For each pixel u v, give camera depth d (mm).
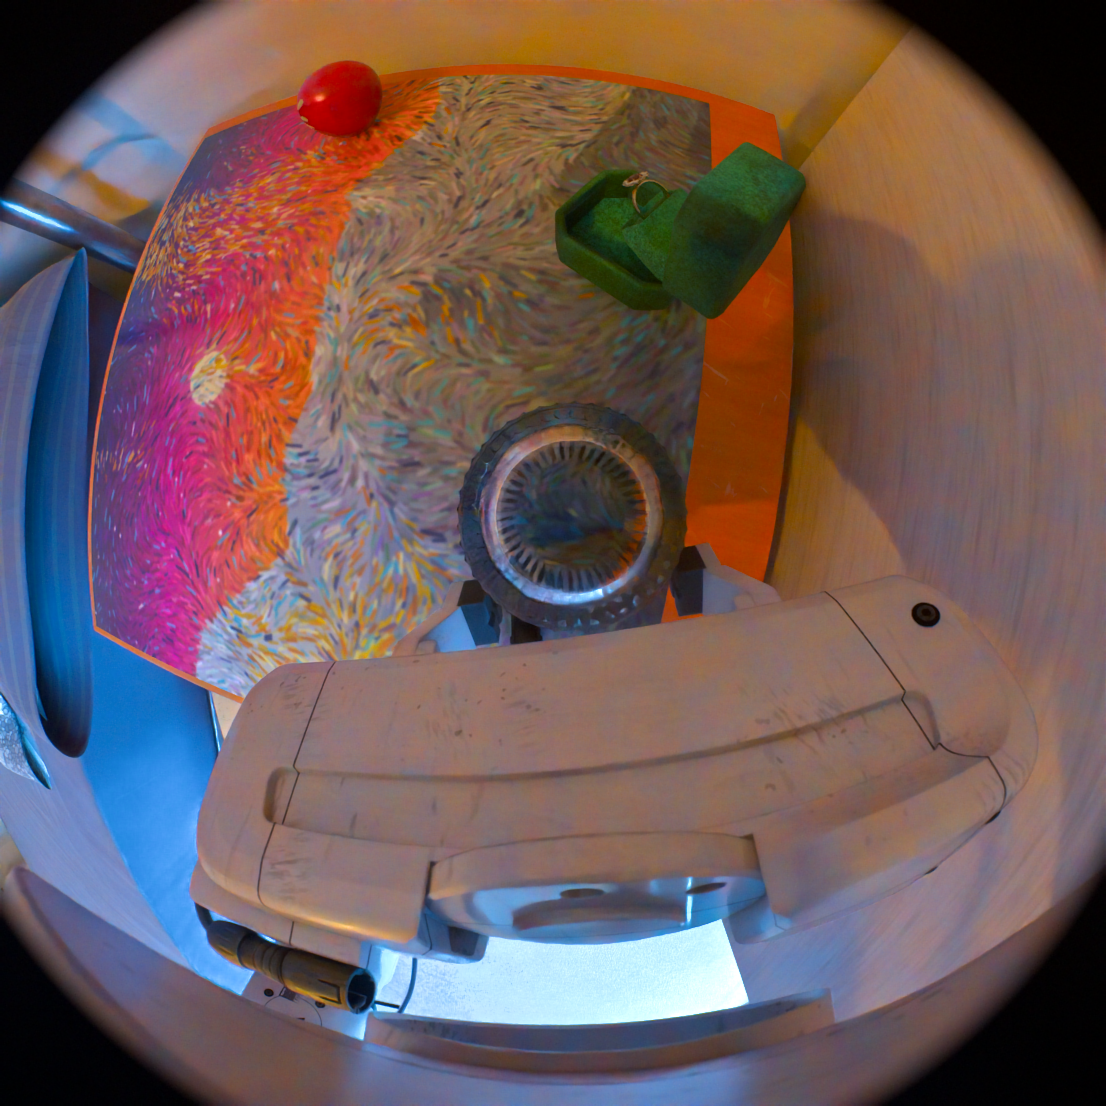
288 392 181
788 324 170
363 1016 159
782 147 200
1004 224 52
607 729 80
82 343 197
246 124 153
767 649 86
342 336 177
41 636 235
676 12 98
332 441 184
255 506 189
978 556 93
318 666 113
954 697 57
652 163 159
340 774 82
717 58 131
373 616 193
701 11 92
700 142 155
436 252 170
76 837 293
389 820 72
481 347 176
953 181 67
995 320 74
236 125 153
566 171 162
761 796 62
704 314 136
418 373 179
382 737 88
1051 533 61
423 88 152
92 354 242
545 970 897
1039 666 59
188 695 478
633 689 87
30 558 223
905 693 65
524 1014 953
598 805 69
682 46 129
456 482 184
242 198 165
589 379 177
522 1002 937
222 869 58
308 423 183
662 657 93
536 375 177
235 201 165
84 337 194
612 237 163
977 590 92
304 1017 135
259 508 189
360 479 185
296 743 89
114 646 342
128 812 321
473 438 182
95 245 173
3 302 263
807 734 69
